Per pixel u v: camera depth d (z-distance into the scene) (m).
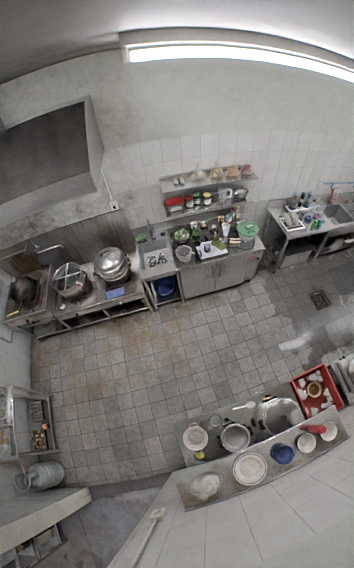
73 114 1.028
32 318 2.059
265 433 1.725
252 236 2.563
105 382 2.402
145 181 2.066
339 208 3.272
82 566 1.048
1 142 0.899
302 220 2.915
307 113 1.909
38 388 2.215
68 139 1.043
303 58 1.369
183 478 0.997
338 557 0.279
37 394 1.924
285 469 1.041
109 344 2.677
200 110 1.637
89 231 2.254
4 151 0.917
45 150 1.008
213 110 1.671
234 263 2.654
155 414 2.260
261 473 1.018
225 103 1.641
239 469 1.039
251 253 2.610
